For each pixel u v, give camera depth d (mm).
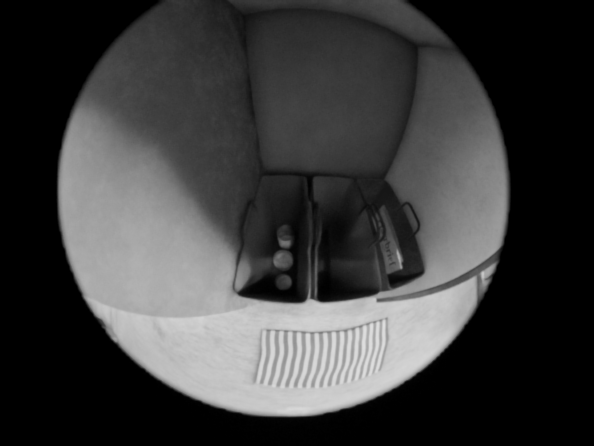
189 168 110
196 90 92
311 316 348
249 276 259
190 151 108
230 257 196
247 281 244
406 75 132
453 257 70
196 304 89
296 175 428
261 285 355
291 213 528
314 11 76
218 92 133
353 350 181
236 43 123
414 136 213
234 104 184
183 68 61
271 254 543
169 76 52
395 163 320
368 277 206
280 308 383
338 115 271
